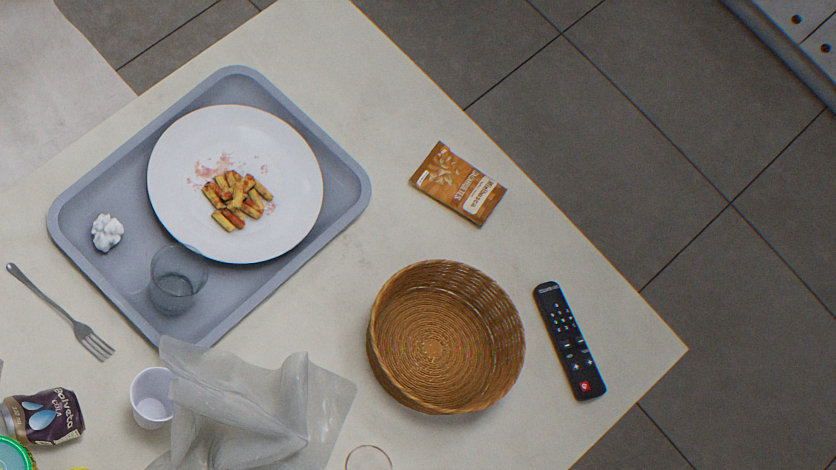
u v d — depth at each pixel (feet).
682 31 7.484
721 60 7.417
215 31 7.433
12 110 5.679
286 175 4.371
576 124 7.238
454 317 4.223
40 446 4.089
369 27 4.626
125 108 4.503
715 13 7.540
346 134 4.470
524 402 4.134
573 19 7.495
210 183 4.333
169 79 4.544
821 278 6.914
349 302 4.253
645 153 7.178
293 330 4.219
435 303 4.242
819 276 6.918
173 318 4.220
